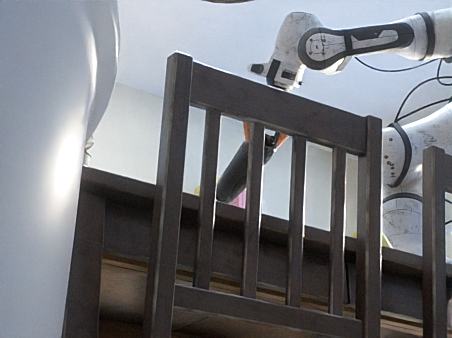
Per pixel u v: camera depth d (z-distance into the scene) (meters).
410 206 2.198
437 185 1.802
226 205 1.637
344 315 1.968
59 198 0.196
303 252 1.769
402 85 4.564
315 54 2.265
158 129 4.578
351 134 1.685
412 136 2.215
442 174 1.817
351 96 4.657
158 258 1.414
